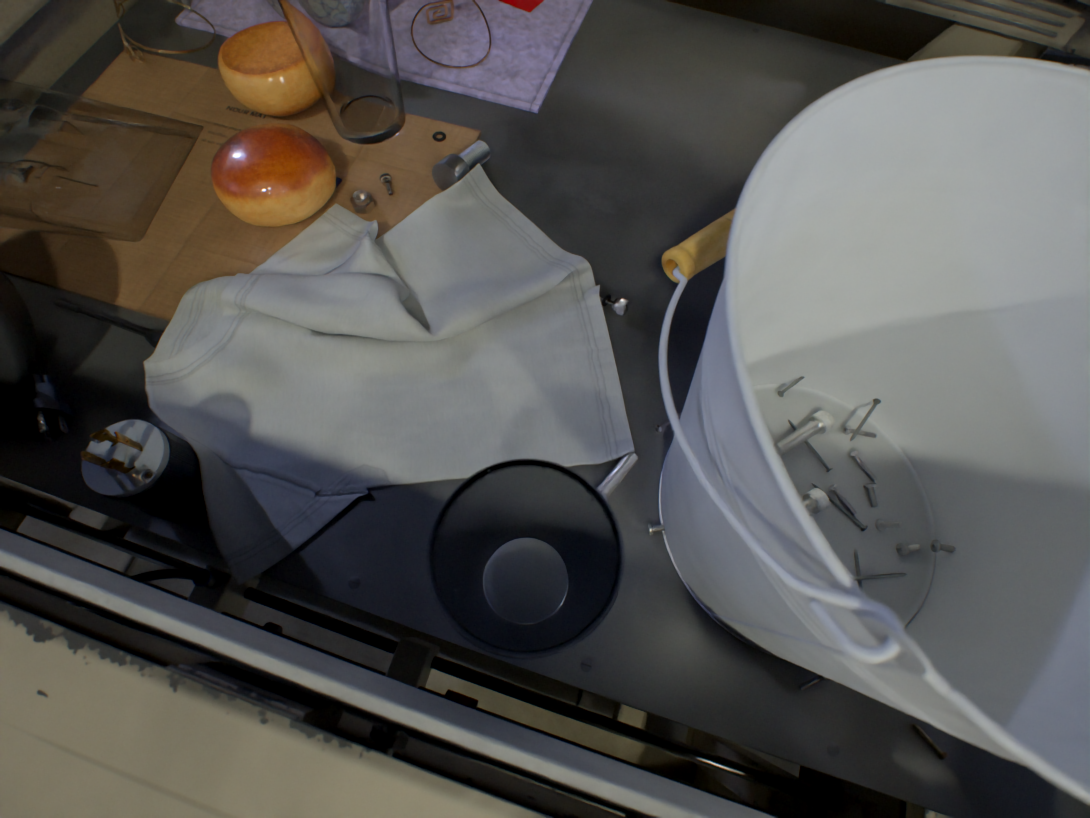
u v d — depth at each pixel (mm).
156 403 411
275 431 421
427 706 236
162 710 205
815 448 428
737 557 232
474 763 294
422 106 565
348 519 399
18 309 385
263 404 429
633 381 451
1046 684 259
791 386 435
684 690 364
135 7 614
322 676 224
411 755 269
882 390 416
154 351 432
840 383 433
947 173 275
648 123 567
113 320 446
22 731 201
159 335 436
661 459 426
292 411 427
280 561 386
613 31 624
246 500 398
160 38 594
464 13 620
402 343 445
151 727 203
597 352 457
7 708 203
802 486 415
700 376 244
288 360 441
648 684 364
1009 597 328
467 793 199
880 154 261
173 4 618
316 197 480
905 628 379
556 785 226
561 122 563
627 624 379
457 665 510
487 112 565
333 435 421
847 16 766
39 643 213
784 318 370
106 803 193
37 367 436
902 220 302
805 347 406
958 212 293
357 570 386
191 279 469
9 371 384
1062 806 344
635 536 402
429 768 265
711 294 487
